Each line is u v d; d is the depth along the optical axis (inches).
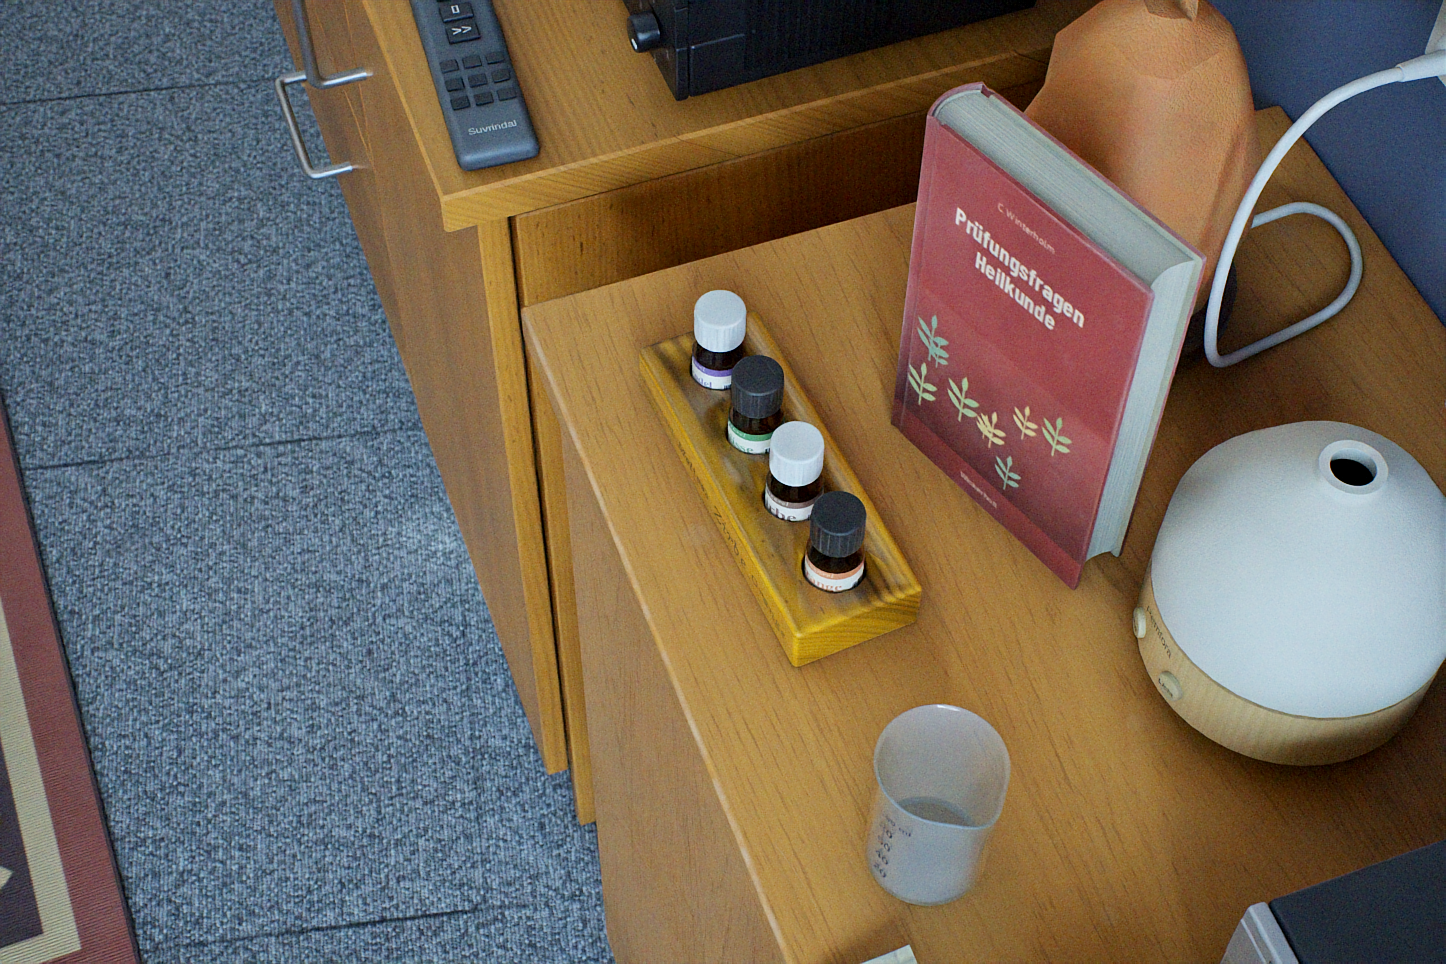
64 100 88.07
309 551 74.58
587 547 43.58
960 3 45.81
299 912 66.40
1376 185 40.88
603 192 45.39
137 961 65.16
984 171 31.57
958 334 34.69
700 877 41.39
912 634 35.62
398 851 67.68
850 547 34.01
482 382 52.69
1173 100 34.28
